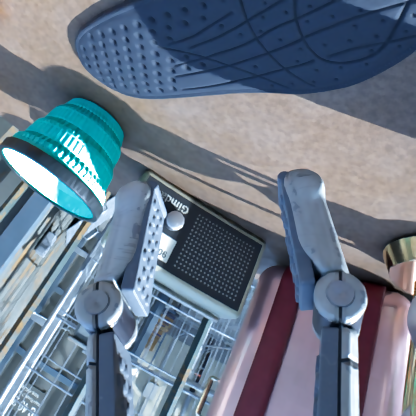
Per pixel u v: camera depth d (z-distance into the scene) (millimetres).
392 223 264
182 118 293
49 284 450
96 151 308
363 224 280
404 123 200
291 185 105
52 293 3455
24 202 1402
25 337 3108
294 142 252
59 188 354
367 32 169
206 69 232
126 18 235
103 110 340
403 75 182
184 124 298
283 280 356
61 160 282
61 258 475
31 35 320
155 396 5234
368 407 246
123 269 89
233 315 318
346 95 207
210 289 326
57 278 3550
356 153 232
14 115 475
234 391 286
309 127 236
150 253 100
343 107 213
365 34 170
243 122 262
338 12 169
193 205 371
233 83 230
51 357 3057
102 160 310
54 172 272
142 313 89
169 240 341
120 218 104
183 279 323
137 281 87
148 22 227
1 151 308
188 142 313
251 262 354
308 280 80
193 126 294
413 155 212
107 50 262
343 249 320
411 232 261
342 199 270
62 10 276
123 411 62
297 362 292
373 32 167
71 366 3067
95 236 3950
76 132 309
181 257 335
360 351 278
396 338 282
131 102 313
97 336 74
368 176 241
